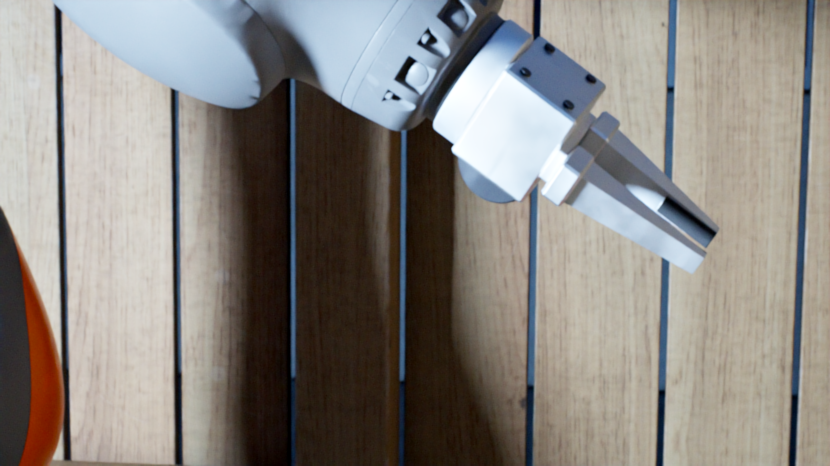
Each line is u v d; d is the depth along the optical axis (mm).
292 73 988
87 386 1661
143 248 1636
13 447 1241
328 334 1607
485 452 1693
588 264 1657
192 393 1651
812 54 1612
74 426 1668
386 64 955
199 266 1633
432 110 982
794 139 1621
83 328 1653
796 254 1636
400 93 962
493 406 1686
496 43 967
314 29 956
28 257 1648
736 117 1623
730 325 1652
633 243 1650
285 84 1600
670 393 1667
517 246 1661
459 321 1677
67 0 997
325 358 1611
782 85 1615
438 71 957
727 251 1642
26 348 1259
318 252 1597
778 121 1620
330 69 970
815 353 1647
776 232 1635
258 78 960
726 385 1660
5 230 1267
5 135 1633
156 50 963
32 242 1646
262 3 944
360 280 1597
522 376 1679
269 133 1608
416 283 1676
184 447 1660
